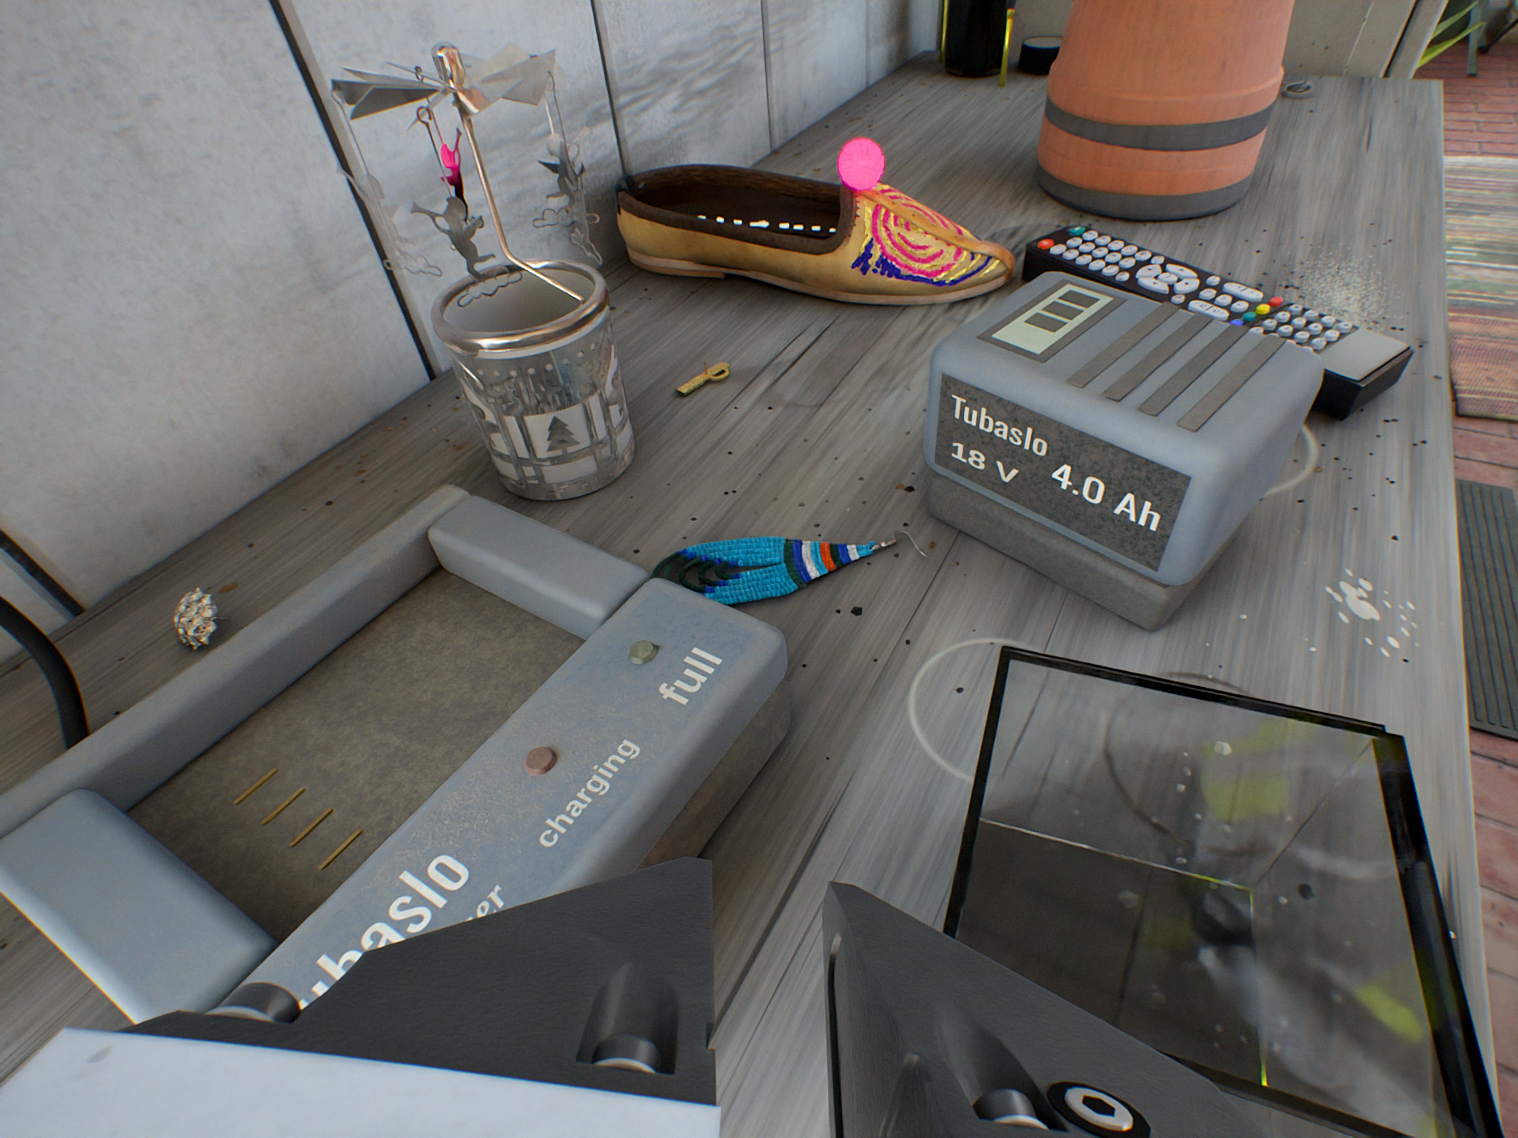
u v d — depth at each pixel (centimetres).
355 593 25.0
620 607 23.6
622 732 20.3
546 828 18.5
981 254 44.9
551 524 33.7
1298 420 26.4
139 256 29.8
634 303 47.3
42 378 28.4
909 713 26.4
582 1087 5.8
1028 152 62.2
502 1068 5.9
